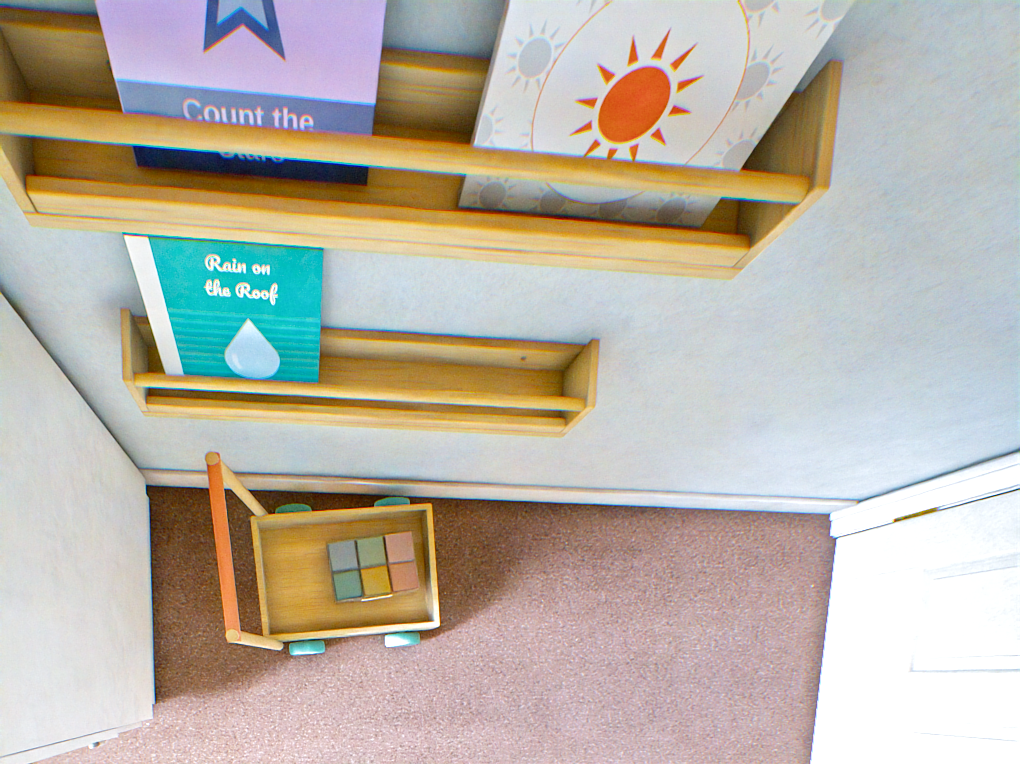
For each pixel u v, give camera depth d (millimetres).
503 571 1522
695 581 1568
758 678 1619
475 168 434
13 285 719
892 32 429
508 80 417
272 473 1361
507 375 870
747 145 458
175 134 412
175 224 491
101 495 1058
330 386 776
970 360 854
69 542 913
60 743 886
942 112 488
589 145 458
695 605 1577
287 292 681
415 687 1542
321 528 1412
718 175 445
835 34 430
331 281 704
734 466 1277
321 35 398
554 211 507
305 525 1407
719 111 436
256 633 1490
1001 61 447
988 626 1228
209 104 436
